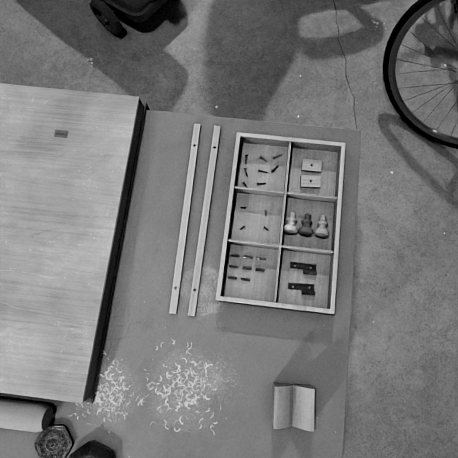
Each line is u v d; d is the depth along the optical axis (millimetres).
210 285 810
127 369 780
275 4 1988
